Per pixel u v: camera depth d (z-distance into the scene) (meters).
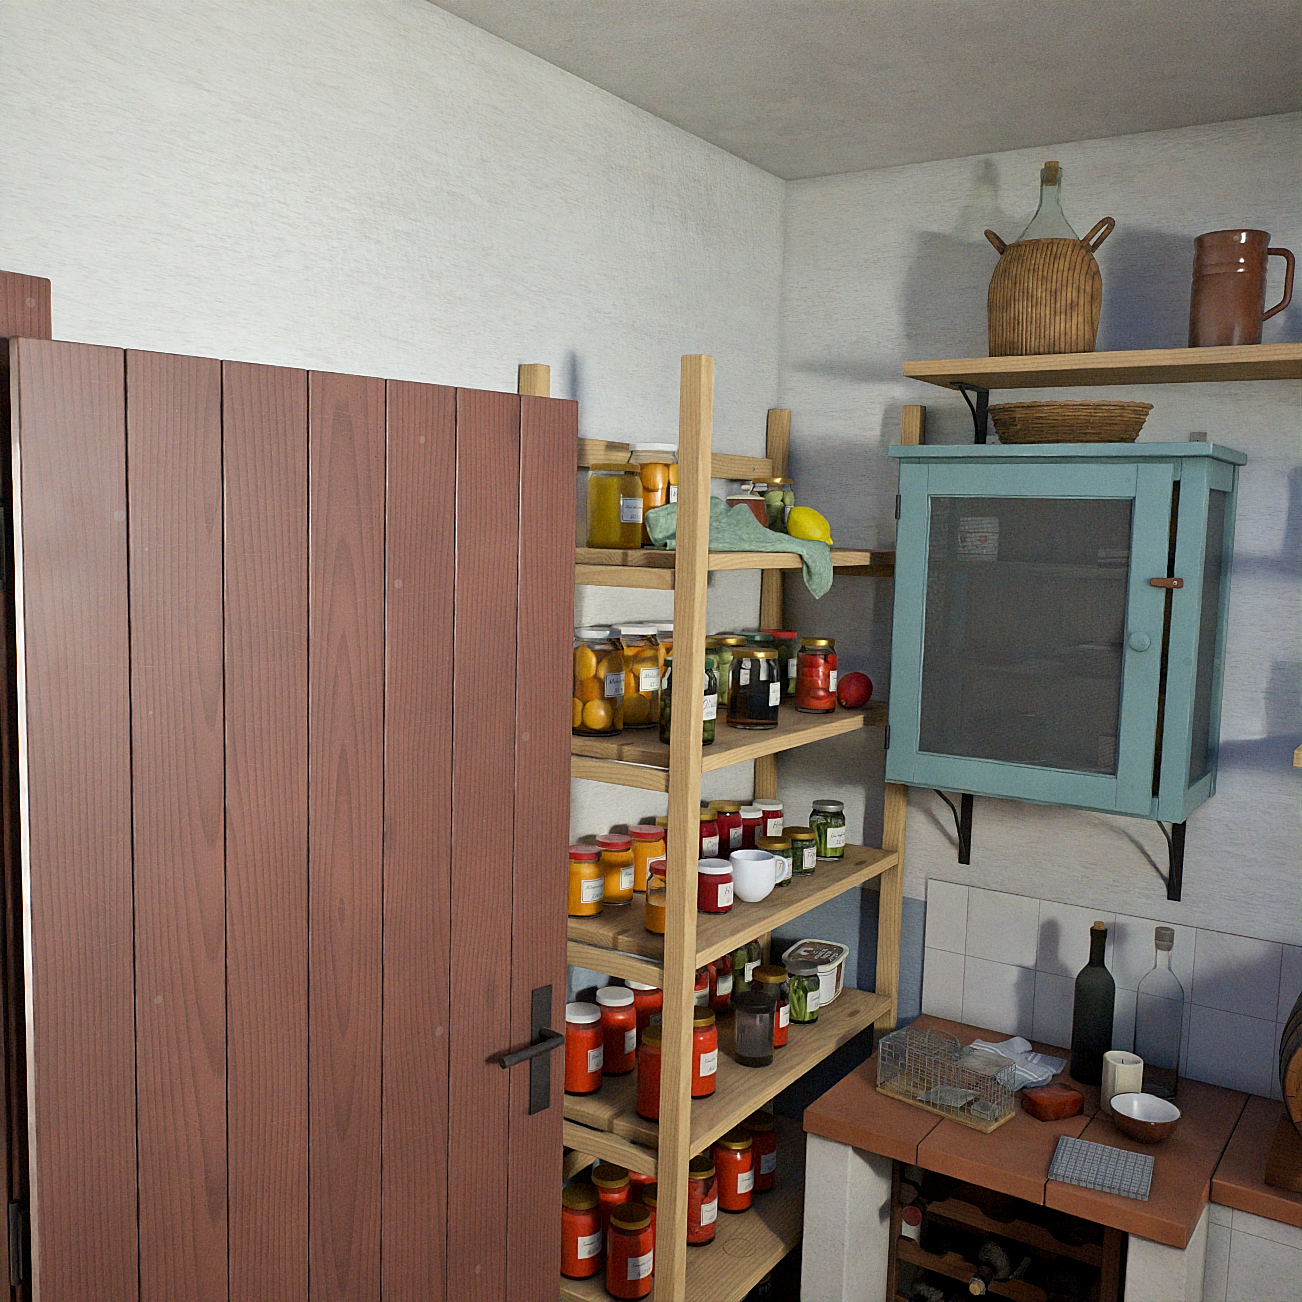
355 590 1.680
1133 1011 2.550
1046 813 2.626
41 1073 1.440
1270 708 2.381
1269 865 2.401
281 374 1.575
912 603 2.404
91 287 1.493
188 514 1.505
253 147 1.665
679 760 2.012
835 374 2.813
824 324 2.819
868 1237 2.403
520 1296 2.016
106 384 1.422
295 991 1.669
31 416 1.368
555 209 2.186
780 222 2.839
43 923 1.426
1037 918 2.643
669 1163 2.079
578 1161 2.434
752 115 2.391
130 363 1.439
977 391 2.623
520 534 1.875
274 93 1.686
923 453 2.361
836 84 2.211
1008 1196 2.573
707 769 2.046
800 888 2.455
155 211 1.554
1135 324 2.463
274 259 1.707
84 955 1.463
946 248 2.656
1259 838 2.407
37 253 1.436
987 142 2.520
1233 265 2.174
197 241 1.606
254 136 1.665
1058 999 2.631
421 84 1.904
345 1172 1.752
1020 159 2.560
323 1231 1.735
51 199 1.444
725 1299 2.253
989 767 2.345
